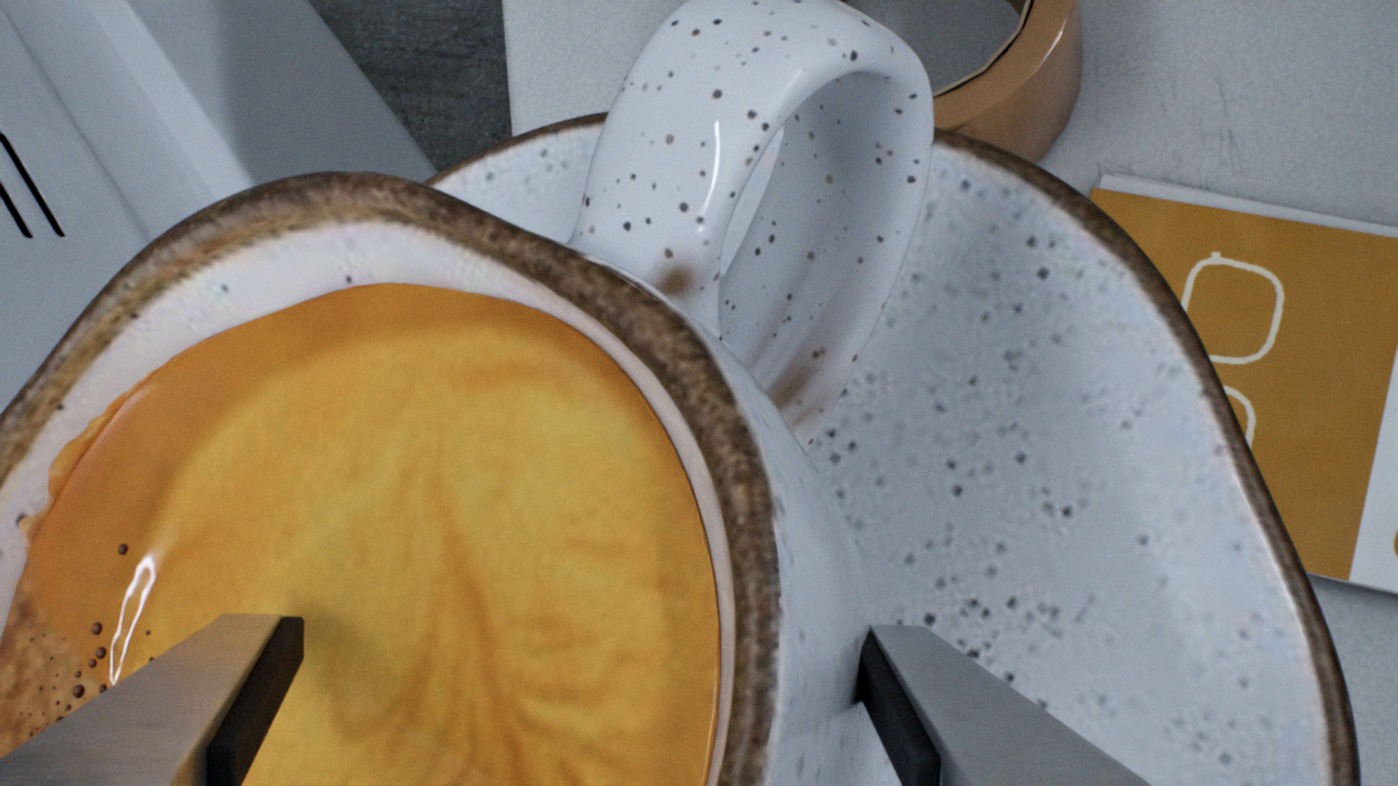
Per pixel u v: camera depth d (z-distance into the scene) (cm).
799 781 13.4
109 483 17.4
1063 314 19.1
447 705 15.0
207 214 16.8
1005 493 19.3
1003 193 19.7
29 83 101.3
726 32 15.0
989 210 19.8
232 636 14.7
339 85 111.3
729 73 14.8
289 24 113.8
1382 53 50.4
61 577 17.3
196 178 102.4
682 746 13.9
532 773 14.4
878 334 20.5
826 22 15.1
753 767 12.8
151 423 17.4
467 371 15.8
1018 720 13.2
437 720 15.0
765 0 15.3
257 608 16.2
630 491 14.7
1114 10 52.9
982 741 12.6
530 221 22.7
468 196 23.0
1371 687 43.8
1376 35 50.6
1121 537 18.3
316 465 16.3
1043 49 47.2
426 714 15.0
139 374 17.5
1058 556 18.7
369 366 16.3
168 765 11.5
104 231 94.9
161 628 16.6
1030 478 19.1
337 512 16.0
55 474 17.6
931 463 19.9
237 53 108.4
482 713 14.8
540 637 14.7
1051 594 18.7
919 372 20.1
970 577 19.4
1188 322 18.3
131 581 16.9
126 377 17.5
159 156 102.3
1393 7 50.8
